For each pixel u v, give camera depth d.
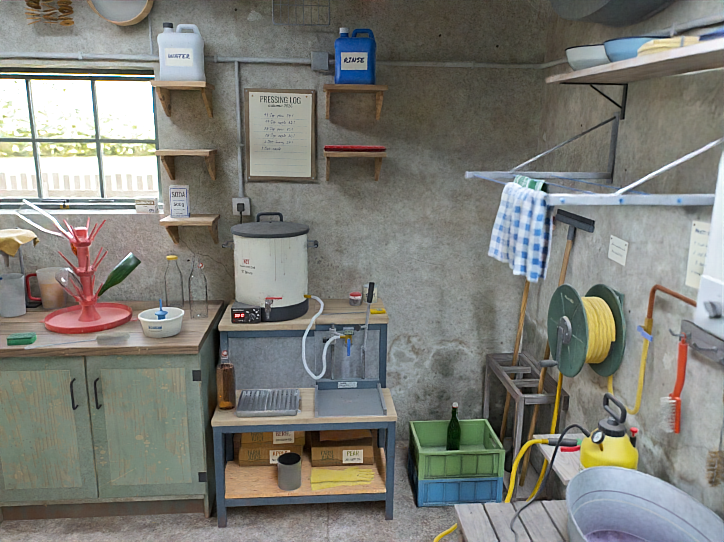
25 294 2.867
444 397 3.276
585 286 2.471
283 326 2.670
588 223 2.406
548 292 2.865
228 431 2.470
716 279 1.277
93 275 2.736
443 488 2.718
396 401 3.258
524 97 2.930
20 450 2.462
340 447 2.751
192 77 2.605
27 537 2.498
